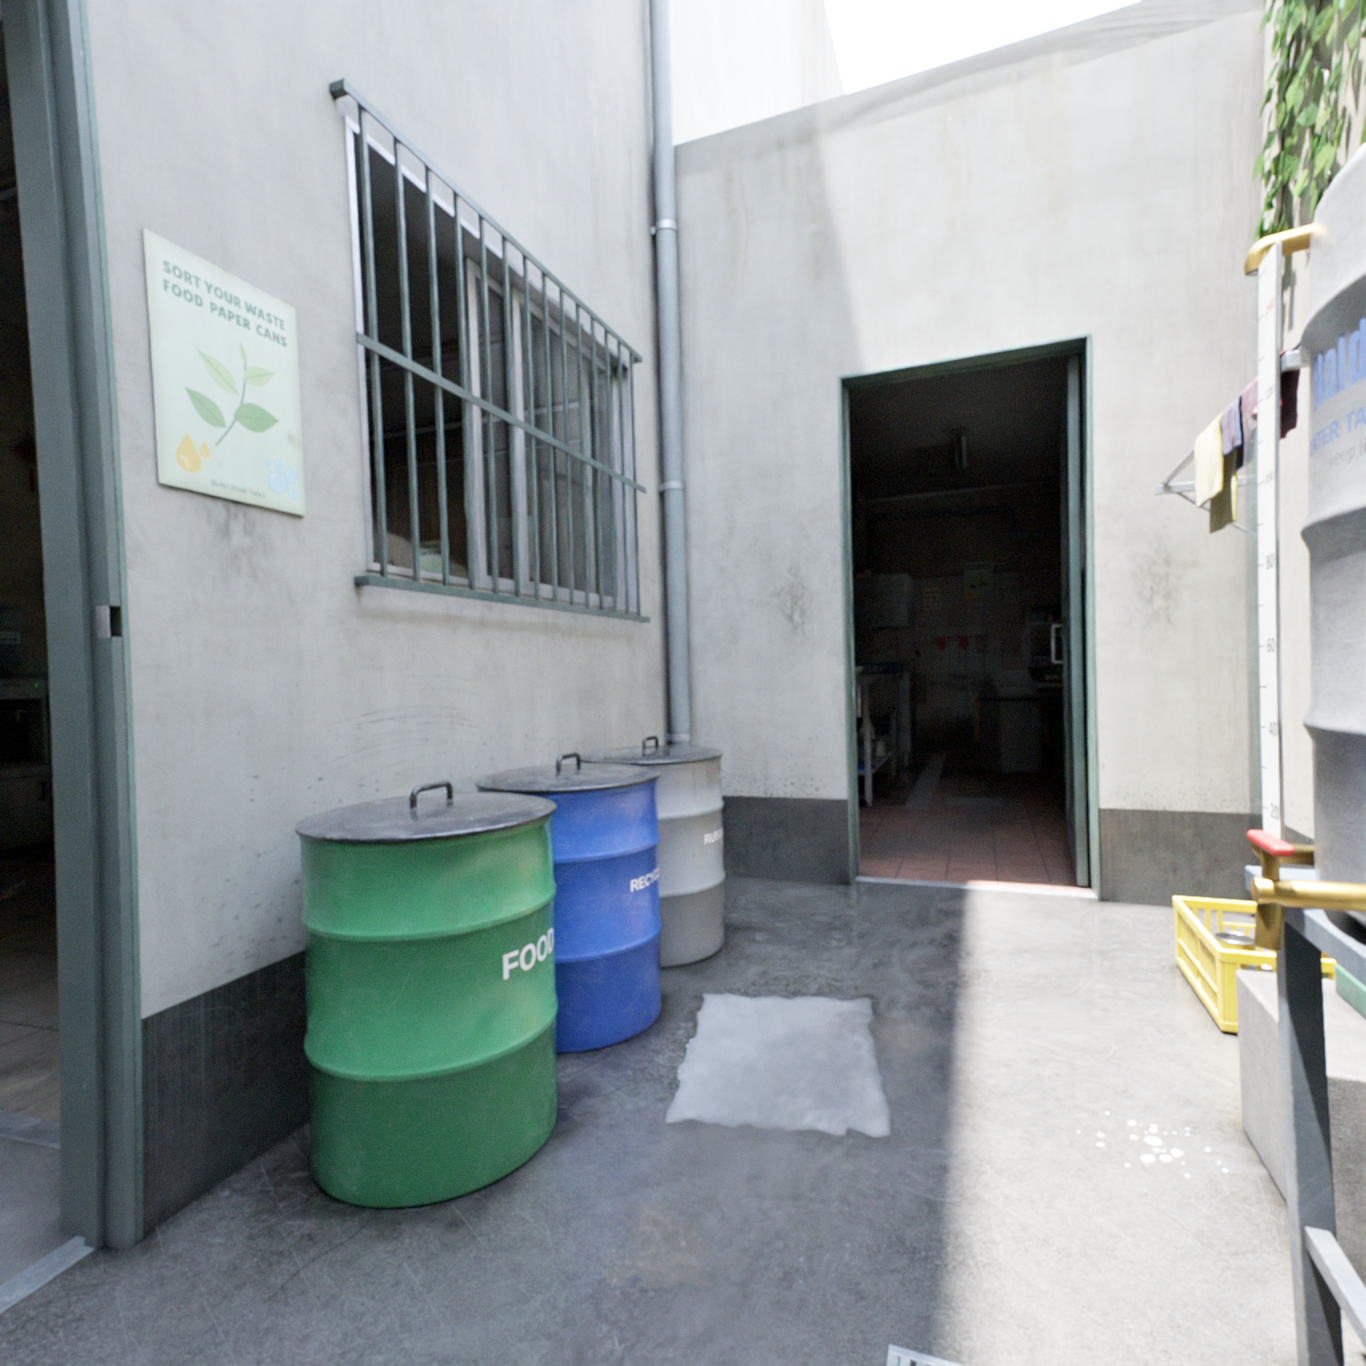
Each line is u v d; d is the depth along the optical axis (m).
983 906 2.907
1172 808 2.854
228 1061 1.454
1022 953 2.429
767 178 3.319
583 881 1.856
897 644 9.763
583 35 2.876
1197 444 2.224
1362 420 0.716
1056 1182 1.369
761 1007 2.081
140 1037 1.305
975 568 9.423
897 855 3.725
